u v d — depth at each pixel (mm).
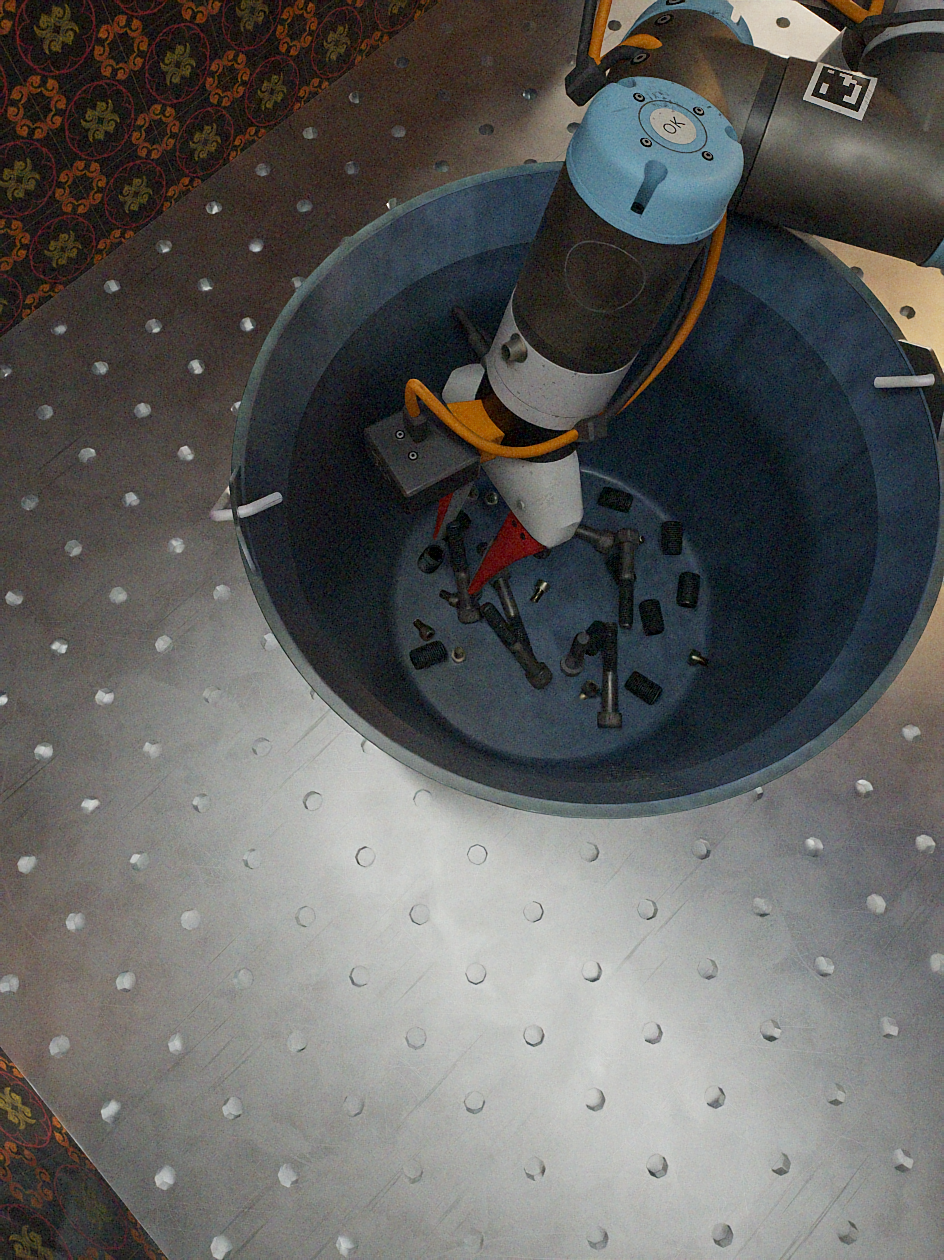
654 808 370
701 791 372
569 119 763
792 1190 541
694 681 619
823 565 489
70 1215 489
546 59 781
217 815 602
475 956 578
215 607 643
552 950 579
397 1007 569
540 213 476
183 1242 533
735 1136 549
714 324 510
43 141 616
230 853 595
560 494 475
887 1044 563
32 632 638
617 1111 553
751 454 549
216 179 746
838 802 605
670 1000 570
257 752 626
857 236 401
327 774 610
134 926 583
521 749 608
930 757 613
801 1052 562
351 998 571
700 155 326
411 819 602
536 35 788
